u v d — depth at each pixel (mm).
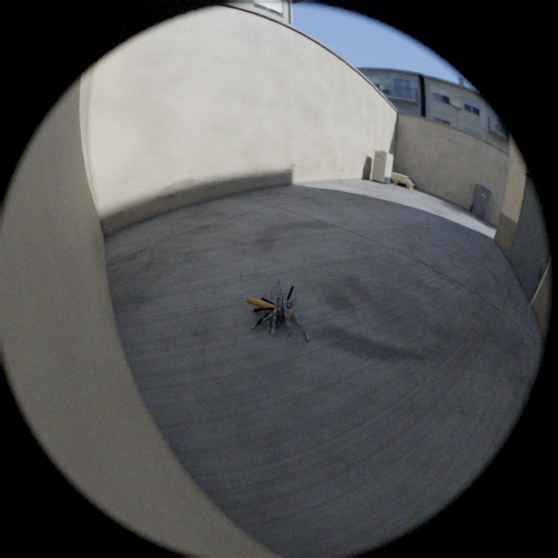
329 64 1605
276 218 1252
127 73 564
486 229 2079
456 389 332
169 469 189
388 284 707
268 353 481
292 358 470
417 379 388
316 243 967
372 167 3781
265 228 1112
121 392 244
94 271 466
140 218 1326
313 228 1126
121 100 700
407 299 635
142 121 930
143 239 1056
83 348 184
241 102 1363
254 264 806
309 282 713
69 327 164
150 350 466
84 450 64
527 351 301
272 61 1216
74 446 56
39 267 117
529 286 569
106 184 993
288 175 2237
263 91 1415
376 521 137
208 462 266
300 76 1523
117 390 231
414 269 803
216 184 1678
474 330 480
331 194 1956
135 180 1152
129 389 297
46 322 107
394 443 274
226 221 1217
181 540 52
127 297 634
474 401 281
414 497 153
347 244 971
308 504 200
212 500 201
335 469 255
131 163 1060
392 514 139
